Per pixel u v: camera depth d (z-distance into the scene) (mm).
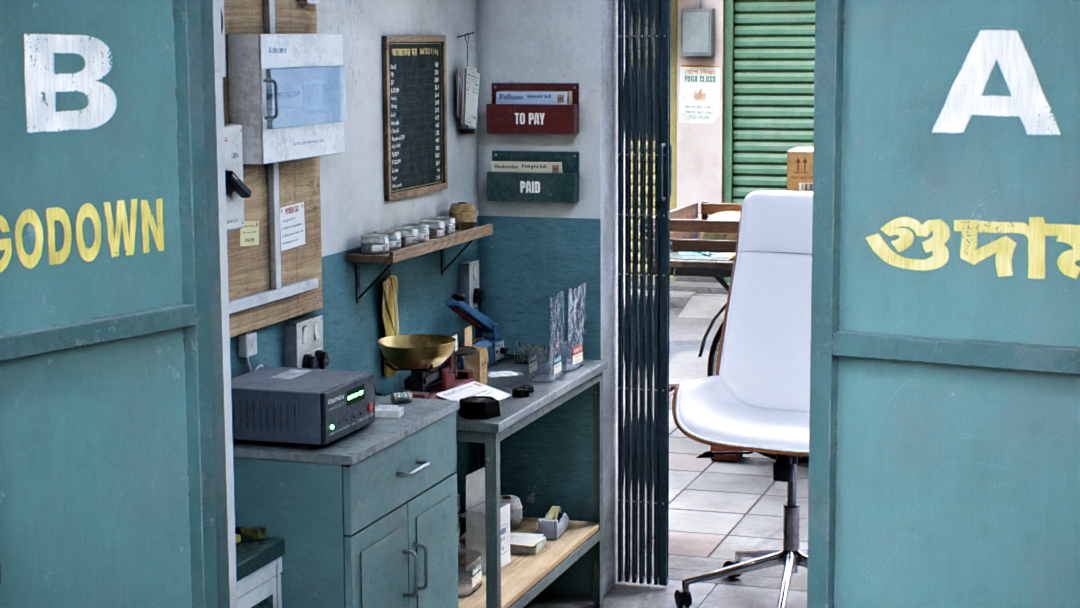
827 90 2614
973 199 2565
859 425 2682
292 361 4488
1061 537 2566
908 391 2641
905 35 2581
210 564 3033
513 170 5619
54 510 2785
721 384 5731
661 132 5665
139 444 2920
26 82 2682
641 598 5762
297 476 4017
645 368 5794
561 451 5741
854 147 2635
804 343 5687
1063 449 2550
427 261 5339
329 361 4736
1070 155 2497
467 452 5708
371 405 4221
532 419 4980
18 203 2687
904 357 2610
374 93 4939
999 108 2533
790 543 5618
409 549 4314
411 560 4328
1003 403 2580
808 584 2718
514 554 5305
